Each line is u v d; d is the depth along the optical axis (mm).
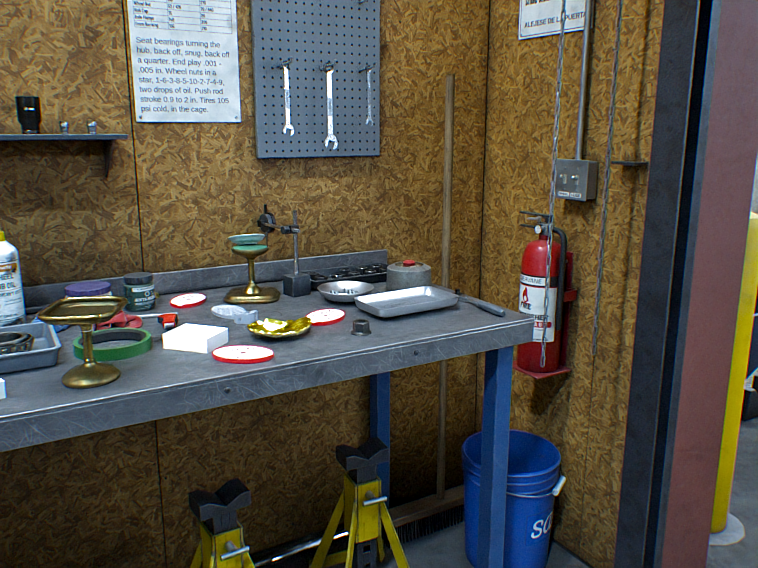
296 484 2196
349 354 1370
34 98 1518
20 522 1782
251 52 1851
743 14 1630
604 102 1860
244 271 1945
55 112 1638
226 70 1823
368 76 1962
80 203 1706
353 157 2071
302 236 2035
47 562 1837
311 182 2016
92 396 1143
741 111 1700
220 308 1689
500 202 2281
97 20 1646
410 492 2449
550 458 2146
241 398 1267
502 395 1668
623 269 1866
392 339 1451
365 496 1880
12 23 1559
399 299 1735
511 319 1602
